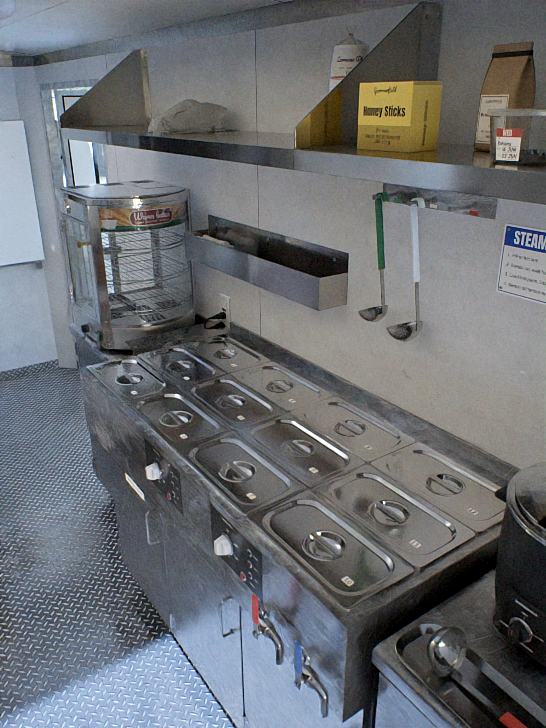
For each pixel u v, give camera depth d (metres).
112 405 1.834
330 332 1.871
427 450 1.540
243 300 2.254
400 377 1.664
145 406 1.789
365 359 1.766
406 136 1.119
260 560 1.245
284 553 1.193
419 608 1.151
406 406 1.671
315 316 1.915
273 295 2.082
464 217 1.373
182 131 1.972
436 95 1.127
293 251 1.928
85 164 3.843
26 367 4.259
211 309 2.478
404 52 1.306
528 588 0.979
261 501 1.362
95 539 2.666
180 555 1.818
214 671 1.810
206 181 2.274
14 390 4.048
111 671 2.047
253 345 2.224
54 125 3.697
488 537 1.243
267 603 1.266
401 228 1.535
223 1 1.752
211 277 2.415
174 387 1.887
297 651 1.092
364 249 1.663
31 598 2.351
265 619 1.249
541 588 0.957
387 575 1.146
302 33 1.665
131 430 1.740
